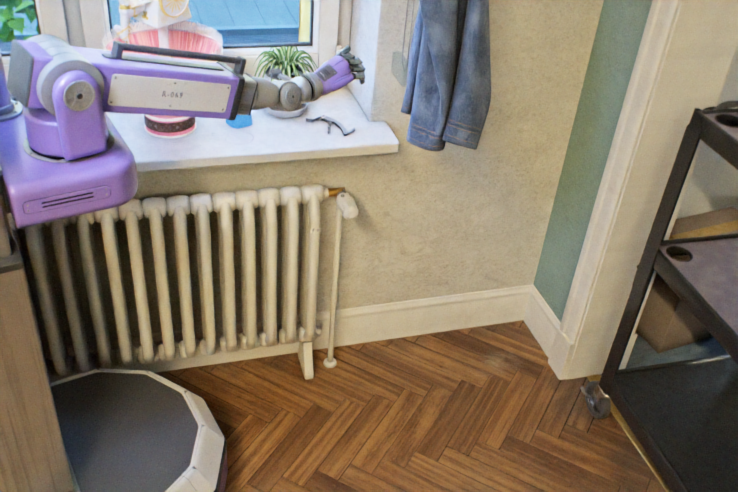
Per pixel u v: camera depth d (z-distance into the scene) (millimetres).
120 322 2158
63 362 2190
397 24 2037
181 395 2070
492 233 2557
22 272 1423
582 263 2378
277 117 2153
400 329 2677
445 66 1829
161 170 2088
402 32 2055
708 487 2030
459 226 2499
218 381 2466
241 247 2248
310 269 2244
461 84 1858
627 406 2238
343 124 2149
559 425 2427
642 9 2012
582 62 2270
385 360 2602
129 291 2284
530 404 2491
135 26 2010
